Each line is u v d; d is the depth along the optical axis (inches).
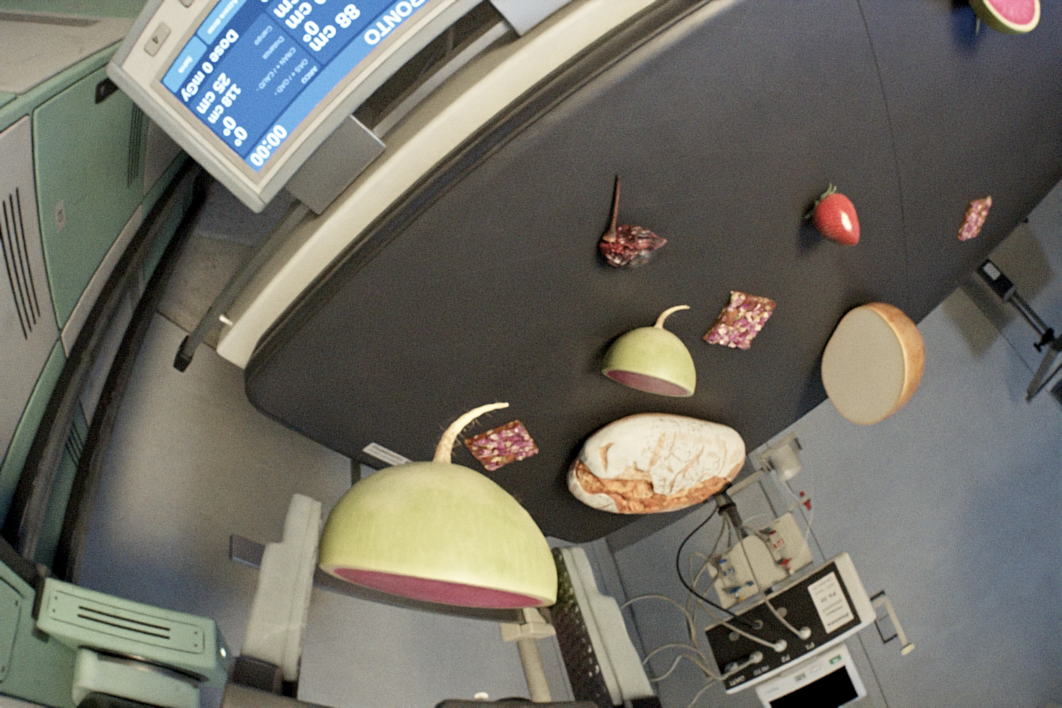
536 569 5.46
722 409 22.62
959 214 17.88
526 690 58.67
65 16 13.98
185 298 50.00
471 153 12.72
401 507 5.32
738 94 12.21
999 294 54.91
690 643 79.63
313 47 11.48
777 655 28.08
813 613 28.34
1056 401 53.27
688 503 22.56
